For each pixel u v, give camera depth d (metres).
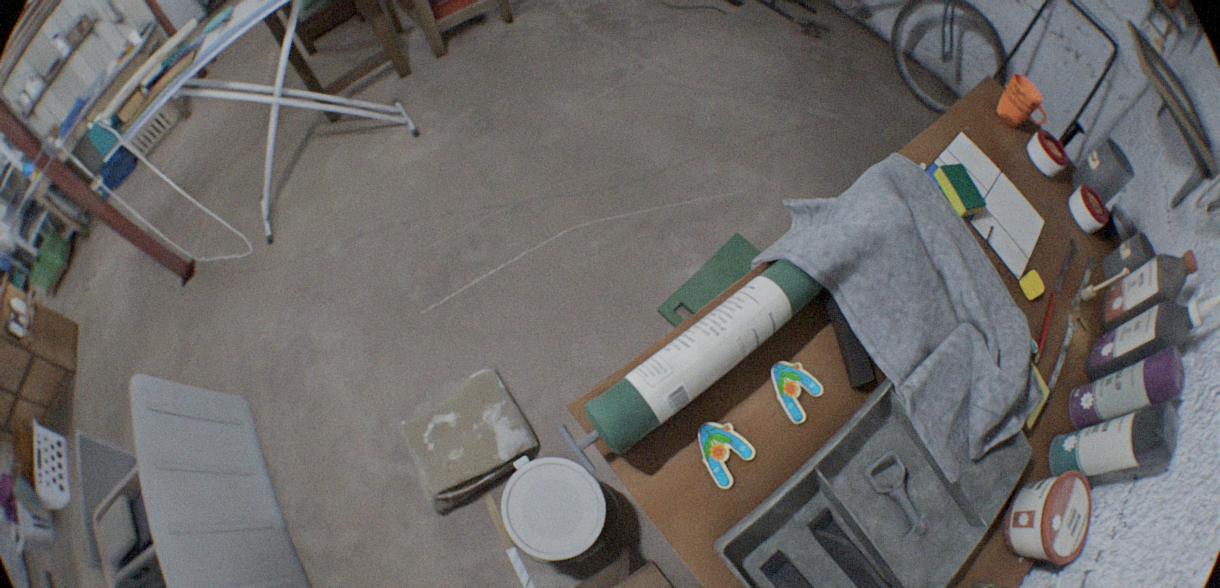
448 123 1.751
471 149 1.674
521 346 1.341
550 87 1.796
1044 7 0.879
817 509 0.371
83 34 1.037
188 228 1.697
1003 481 0.345
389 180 1.646
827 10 2.061
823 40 1.918
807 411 0.412
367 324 1.398
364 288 1.454
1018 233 0.477
